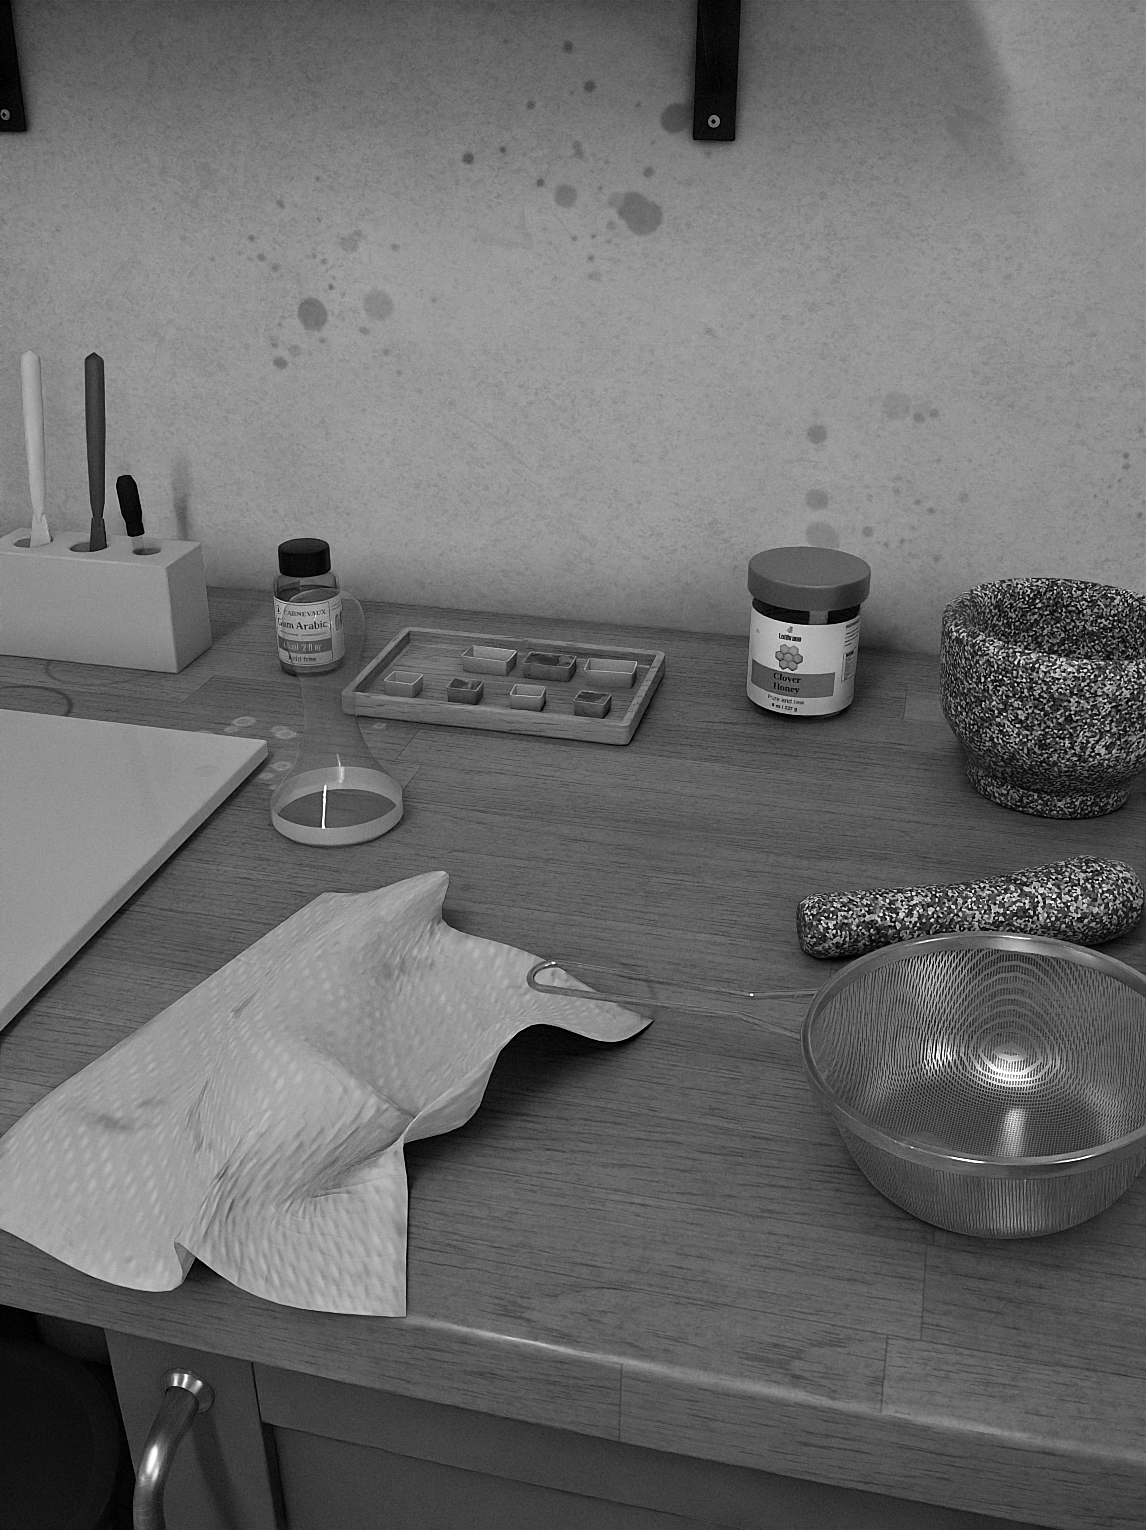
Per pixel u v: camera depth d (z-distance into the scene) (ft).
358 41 2.855
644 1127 1.771
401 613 3.300
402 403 3.162
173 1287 1.519
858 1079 1.771
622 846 2.375
